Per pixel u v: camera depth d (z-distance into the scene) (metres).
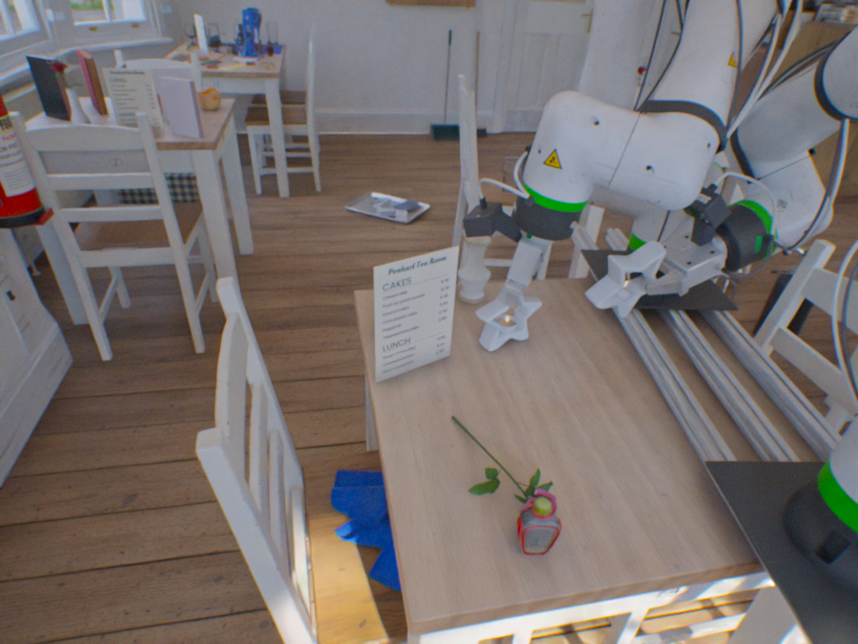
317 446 1.776
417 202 3.527
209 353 2.147
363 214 3.382
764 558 0.607
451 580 0.606
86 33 3.319
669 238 1.042
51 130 1.590
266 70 3.137
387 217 3.298
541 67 4.943
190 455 1.712
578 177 0.744
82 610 1.299
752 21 0.732
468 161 2.411
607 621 1.341
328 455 1.740
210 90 2.324
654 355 0.930
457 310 1.077
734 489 0.687
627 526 0.677
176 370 2.050
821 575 0.593
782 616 0.859
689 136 0.688
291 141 4.390
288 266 2.773
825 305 1.058
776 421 0.852
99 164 1.930
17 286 1.768
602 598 0.618
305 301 2.503
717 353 0.999
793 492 0.688
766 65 0.742
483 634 0.661
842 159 0.686
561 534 0.663
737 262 0.852
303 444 1.774
